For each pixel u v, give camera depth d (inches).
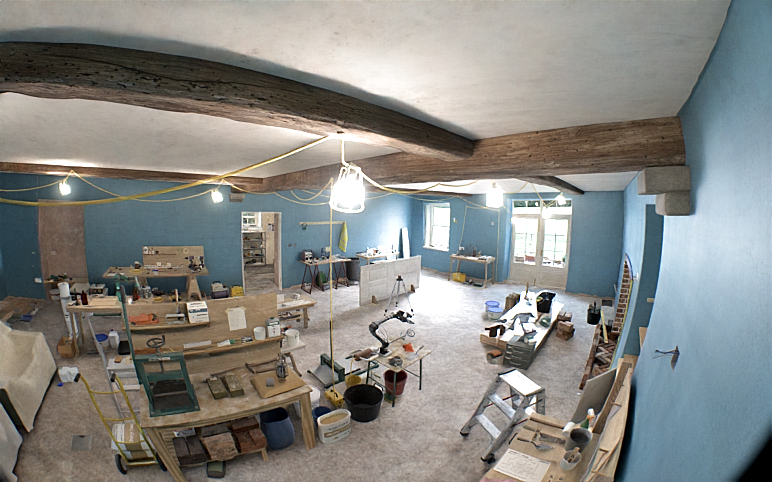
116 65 15.70
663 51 12.47
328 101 30.53
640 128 28.21
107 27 12.49
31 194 102.69
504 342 132.05
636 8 9.74
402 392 101.71
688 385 9.57
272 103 26.18
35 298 95.42
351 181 42.29
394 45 20.73
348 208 303.44
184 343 64.11
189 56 20.07
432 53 21.66
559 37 16.05
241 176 141.28
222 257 212.28
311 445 65.23
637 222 82.15
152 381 46.06
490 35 17.83
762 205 5.16
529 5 13.39
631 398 27.58
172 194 186.44
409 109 36.89
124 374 61.34
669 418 9.72
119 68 15.94
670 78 15.60
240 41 19.05
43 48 10.16
